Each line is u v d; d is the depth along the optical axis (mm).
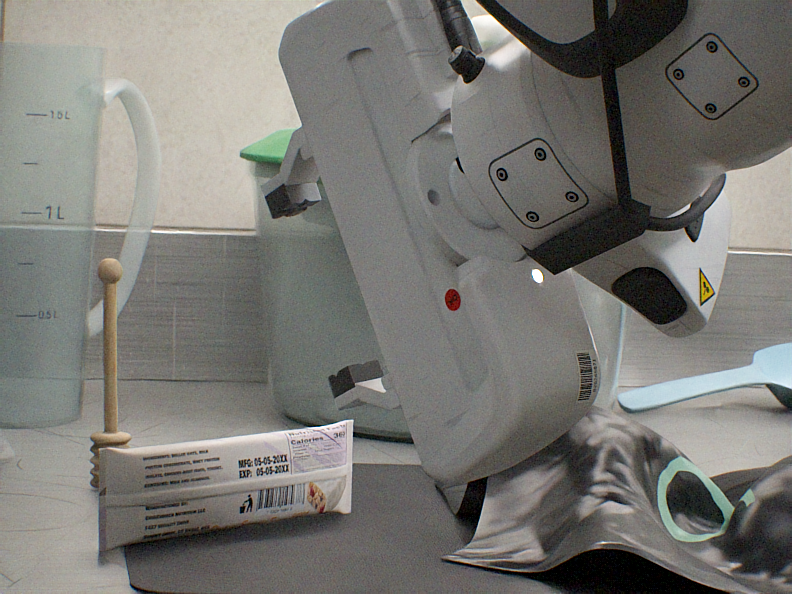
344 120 833
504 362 775
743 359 1507
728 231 812
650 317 787
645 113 697
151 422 1214
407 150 813
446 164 804
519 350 780
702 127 689
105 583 818
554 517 886
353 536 927
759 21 656
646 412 1365
